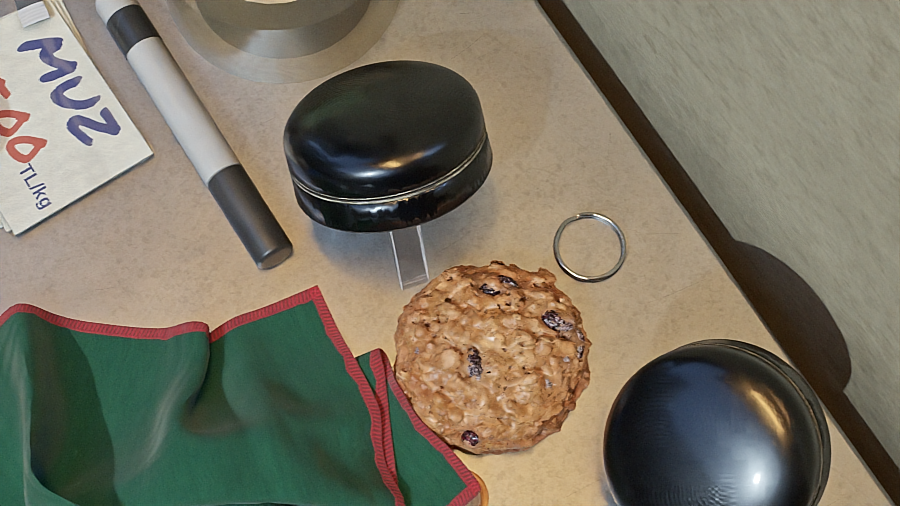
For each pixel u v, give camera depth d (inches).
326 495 21.50
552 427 22.62
